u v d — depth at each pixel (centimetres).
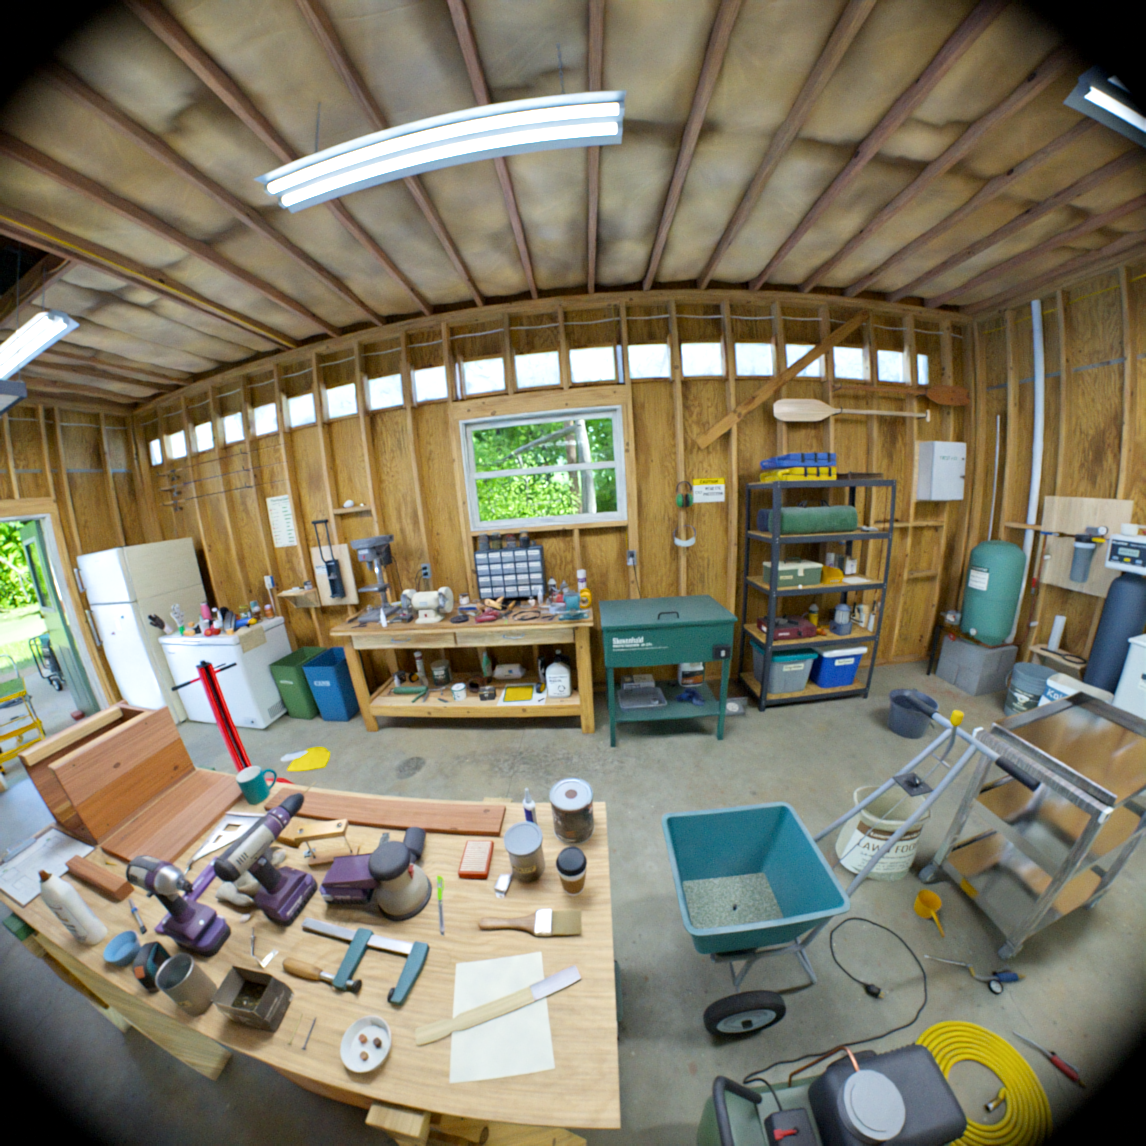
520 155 111.9
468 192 128.9
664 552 271.3
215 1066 55.7
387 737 242.4
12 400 89.1
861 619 260.3
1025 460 189.8
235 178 90.6
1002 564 189.1
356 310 213.1
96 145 53.6
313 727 253.7
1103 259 101.9
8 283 124.1
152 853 64.0
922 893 96.2
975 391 219.9
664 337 235.3
